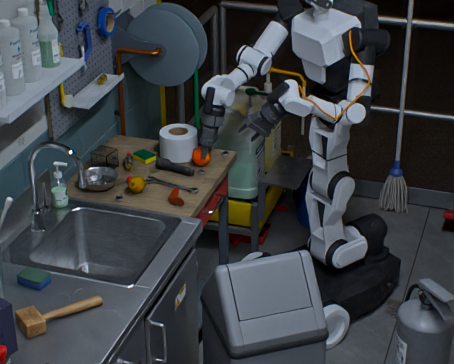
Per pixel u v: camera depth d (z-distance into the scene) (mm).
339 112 3653
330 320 4119
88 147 3898
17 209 3370
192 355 3595
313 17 3802
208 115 3730
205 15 4850
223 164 3851
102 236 3535
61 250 3447
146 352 3147
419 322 3325
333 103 3656
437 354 3355
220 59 5202
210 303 3339
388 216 5169
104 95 3909
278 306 3216
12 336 2744
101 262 3586
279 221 5132
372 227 4418
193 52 3898
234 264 3227
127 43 3956
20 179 3393
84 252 3582
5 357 2690
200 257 4826
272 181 4542
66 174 3736
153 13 3877
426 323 3319
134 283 3071
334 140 3986
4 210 2987
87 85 3739
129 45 3957
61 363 2726
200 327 3972
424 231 5029
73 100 3611
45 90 3055
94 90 3695
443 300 3202
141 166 3842
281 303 3221
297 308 3229
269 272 3238
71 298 3007
